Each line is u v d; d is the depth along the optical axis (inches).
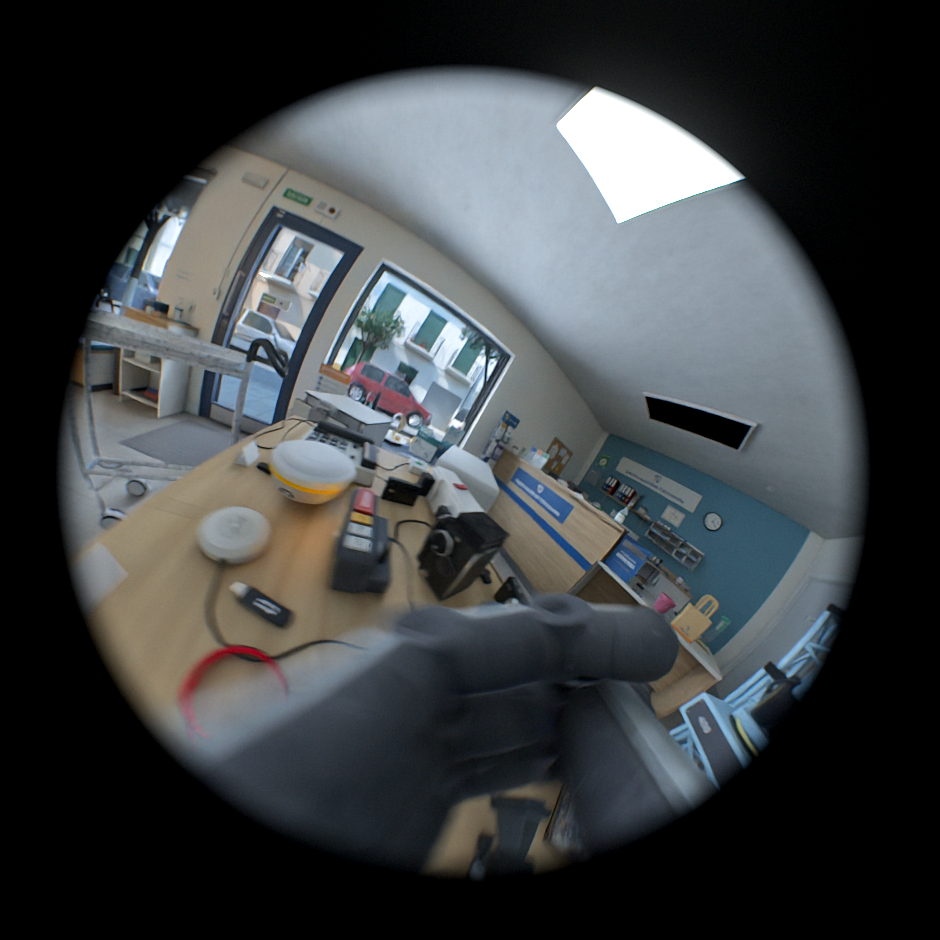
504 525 87.52
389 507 16.96
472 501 18.46
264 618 4.45
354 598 7.88
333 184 22.22
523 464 90.11
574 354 76.73
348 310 50.54
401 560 12.13
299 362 51.69
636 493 101.42
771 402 18.69
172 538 3.49
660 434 82.08
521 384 92.51
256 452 11.04
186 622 2.29
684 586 61.68
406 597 9.68
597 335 55.67
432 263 51.88
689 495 77.76
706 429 48.39
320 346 52.51
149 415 21.22
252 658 3.10
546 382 97.70
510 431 92.60
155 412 23.55
